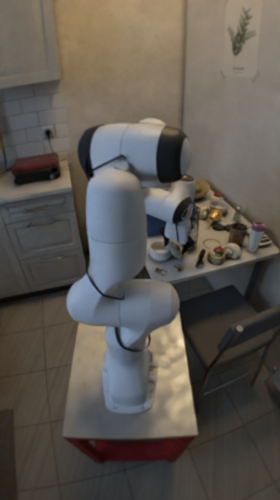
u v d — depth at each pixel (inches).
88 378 29.36
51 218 59.00
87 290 19.97
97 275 18.72
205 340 41.93
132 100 65.66
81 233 87.11
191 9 51.03
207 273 40.96
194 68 58.67
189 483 36.96
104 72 59.11
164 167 16.05
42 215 57.92
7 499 33.31
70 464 39.99
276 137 40.11
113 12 50.26
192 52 57.17
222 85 50.26
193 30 53.48
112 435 23.91
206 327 44.06
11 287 67.84
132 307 20.33
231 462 39.30
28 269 65.76
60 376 55.35
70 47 53.01
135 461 40.72
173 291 21.35
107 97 63.36
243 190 53.18
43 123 62.59
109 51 56.12
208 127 60.41
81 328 35.40
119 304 20.50
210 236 48.41
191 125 68.39
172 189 33.45
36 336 64.15
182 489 36.17
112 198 15.23
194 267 41.59
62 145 67.78
